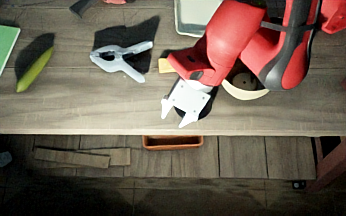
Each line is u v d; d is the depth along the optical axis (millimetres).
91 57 1092
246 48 771
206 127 1018
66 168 1565
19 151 1601
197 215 1668
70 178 1752
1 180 1759
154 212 1678
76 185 1739
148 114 1038
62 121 1036
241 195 1700
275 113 1030
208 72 745
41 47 1140
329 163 1408
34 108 1055
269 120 1021
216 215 1666
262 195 1698
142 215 1674
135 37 1147
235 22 703
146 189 1723
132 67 1103
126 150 1575
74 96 1067
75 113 1045
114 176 1546
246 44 739
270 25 722
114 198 1709
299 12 654
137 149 1592
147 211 1681
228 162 1558
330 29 1126
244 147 1583
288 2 660
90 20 1178
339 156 1321
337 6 1064
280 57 706
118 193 1718
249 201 1688
